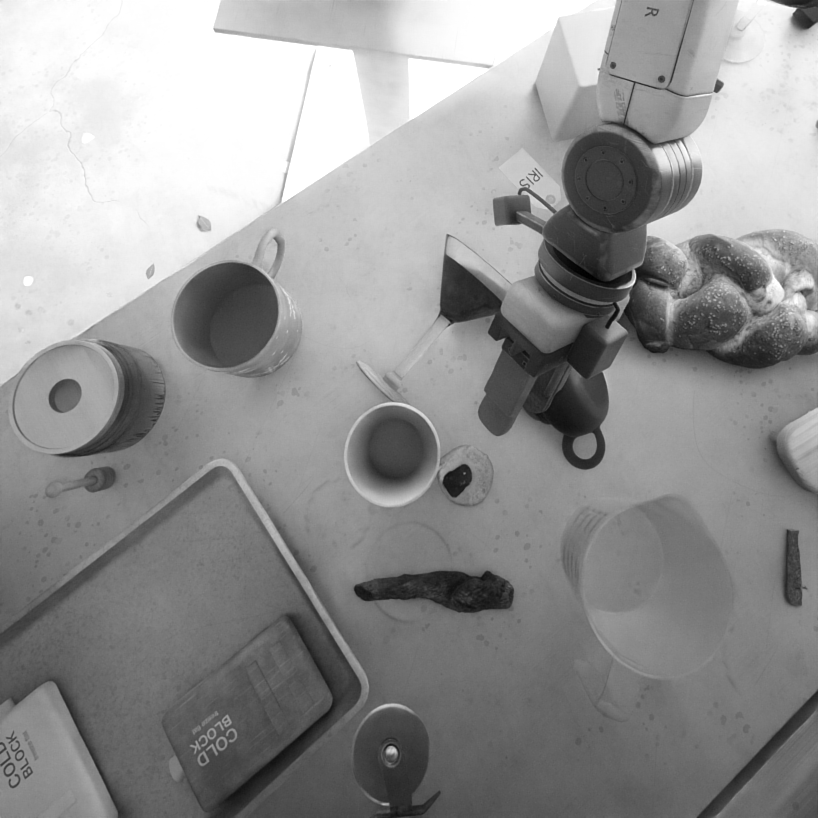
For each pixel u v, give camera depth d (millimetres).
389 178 791
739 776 618
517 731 609
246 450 685
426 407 703
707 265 710
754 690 624
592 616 599
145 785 588
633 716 615
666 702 619
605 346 484
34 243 1654
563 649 631
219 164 1737
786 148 816
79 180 1713
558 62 727
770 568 659
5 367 1552
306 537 659
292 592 641
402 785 585
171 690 612
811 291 708
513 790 594
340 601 641
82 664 618
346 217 773
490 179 793
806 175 804
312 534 660
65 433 590
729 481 685
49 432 590
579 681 623
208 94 1805
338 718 590
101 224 1674
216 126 1773
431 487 677
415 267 754
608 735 609
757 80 847
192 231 1673
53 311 1598
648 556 660
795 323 675
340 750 601
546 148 808
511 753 603
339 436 691
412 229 770
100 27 1870
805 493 683
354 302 739
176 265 1643
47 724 579
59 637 624
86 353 614
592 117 760
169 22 1880
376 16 928
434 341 727
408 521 666
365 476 622
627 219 443
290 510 667
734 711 618
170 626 629
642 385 716
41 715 582
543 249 500
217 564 648
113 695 610
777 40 869
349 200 780
